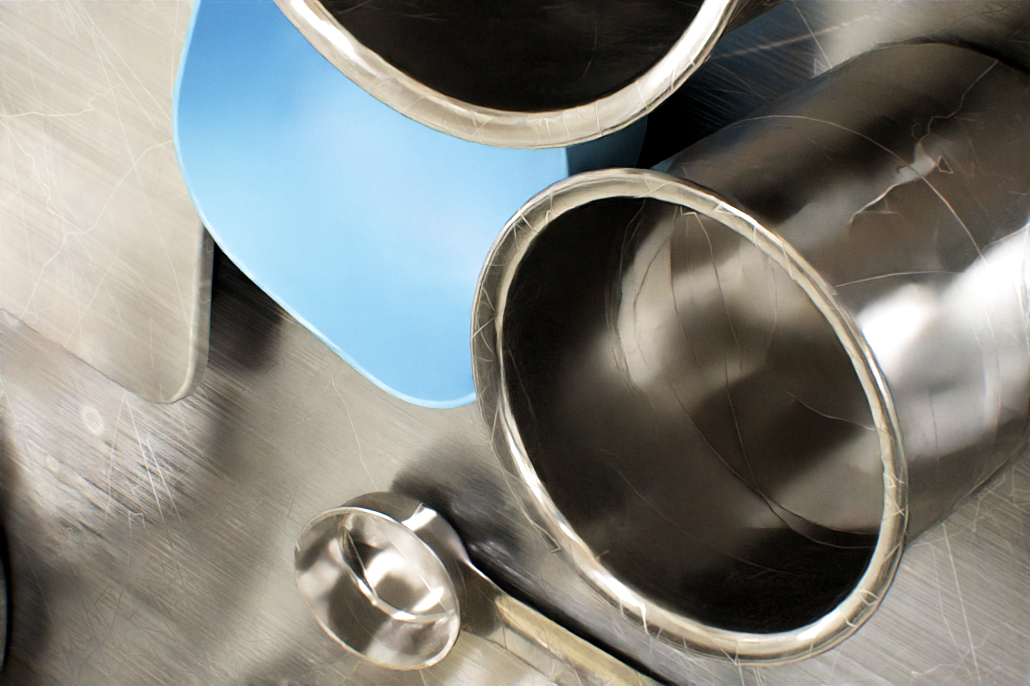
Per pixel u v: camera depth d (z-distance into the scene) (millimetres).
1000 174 468
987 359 454
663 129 557
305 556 656
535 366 490
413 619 665
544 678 647
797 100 483
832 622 451
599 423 501
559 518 488
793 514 505
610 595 484
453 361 578
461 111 420
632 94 395
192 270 647
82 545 756
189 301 652
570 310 494
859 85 483
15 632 798
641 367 511
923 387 440
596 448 499
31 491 763
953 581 552
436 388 569
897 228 448
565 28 444
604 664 626
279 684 720
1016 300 460
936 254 450
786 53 529
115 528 742
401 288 594
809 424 527
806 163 455
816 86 490
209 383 690
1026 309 462
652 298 513
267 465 687
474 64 431
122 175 651
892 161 460
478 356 483
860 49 516
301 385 666
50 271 685
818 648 455
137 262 660
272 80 599
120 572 749
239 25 581
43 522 765
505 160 583
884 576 439
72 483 748
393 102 428
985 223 460
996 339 455
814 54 524
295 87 602
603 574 485
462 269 595
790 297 542
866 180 454
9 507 774
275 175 603
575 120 404
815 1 519
